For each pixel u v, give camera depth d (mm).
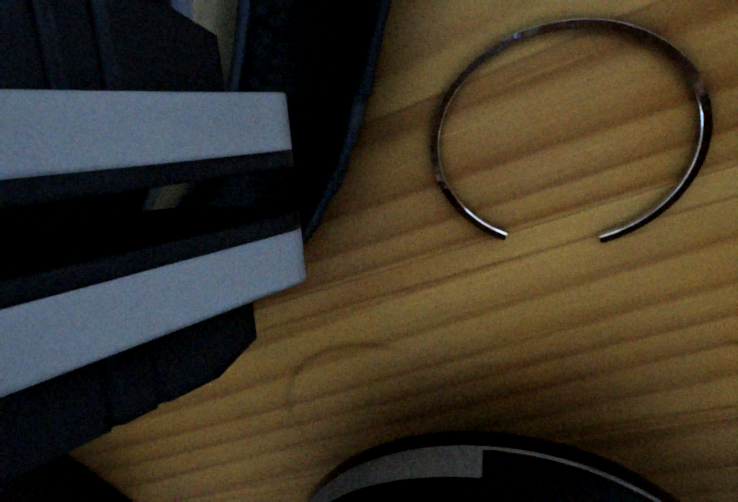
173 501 263
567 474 157
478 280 176
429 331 190
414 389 204
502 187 159
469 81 146
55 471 249
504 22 138
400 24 142
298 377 211
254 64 149
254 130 53
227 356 57
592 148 150
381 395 208
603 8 133
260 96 53
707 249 159
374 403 211
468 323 185
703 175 149
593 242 163
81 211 119
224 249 51
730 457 196
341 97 141
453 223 167
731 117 141
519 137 151
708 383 182
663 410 190
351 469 177
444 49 143
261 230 54
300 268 59
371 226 172
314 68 146
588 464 160
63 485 249
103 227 58
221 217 59
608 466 162
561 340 183
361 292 186
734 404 184
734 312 168
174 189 149
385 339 195
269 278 55
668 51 133
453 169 159
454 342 190
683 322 172
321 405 216
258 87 153
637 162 150
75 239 52
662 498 163
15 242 53
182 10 117
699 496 207
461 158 157
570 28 134
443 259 174
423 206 166
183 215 63
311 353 203
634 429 197
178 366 52
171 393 52
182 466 249
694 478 203
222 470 246
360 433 221
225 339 56
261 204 170
